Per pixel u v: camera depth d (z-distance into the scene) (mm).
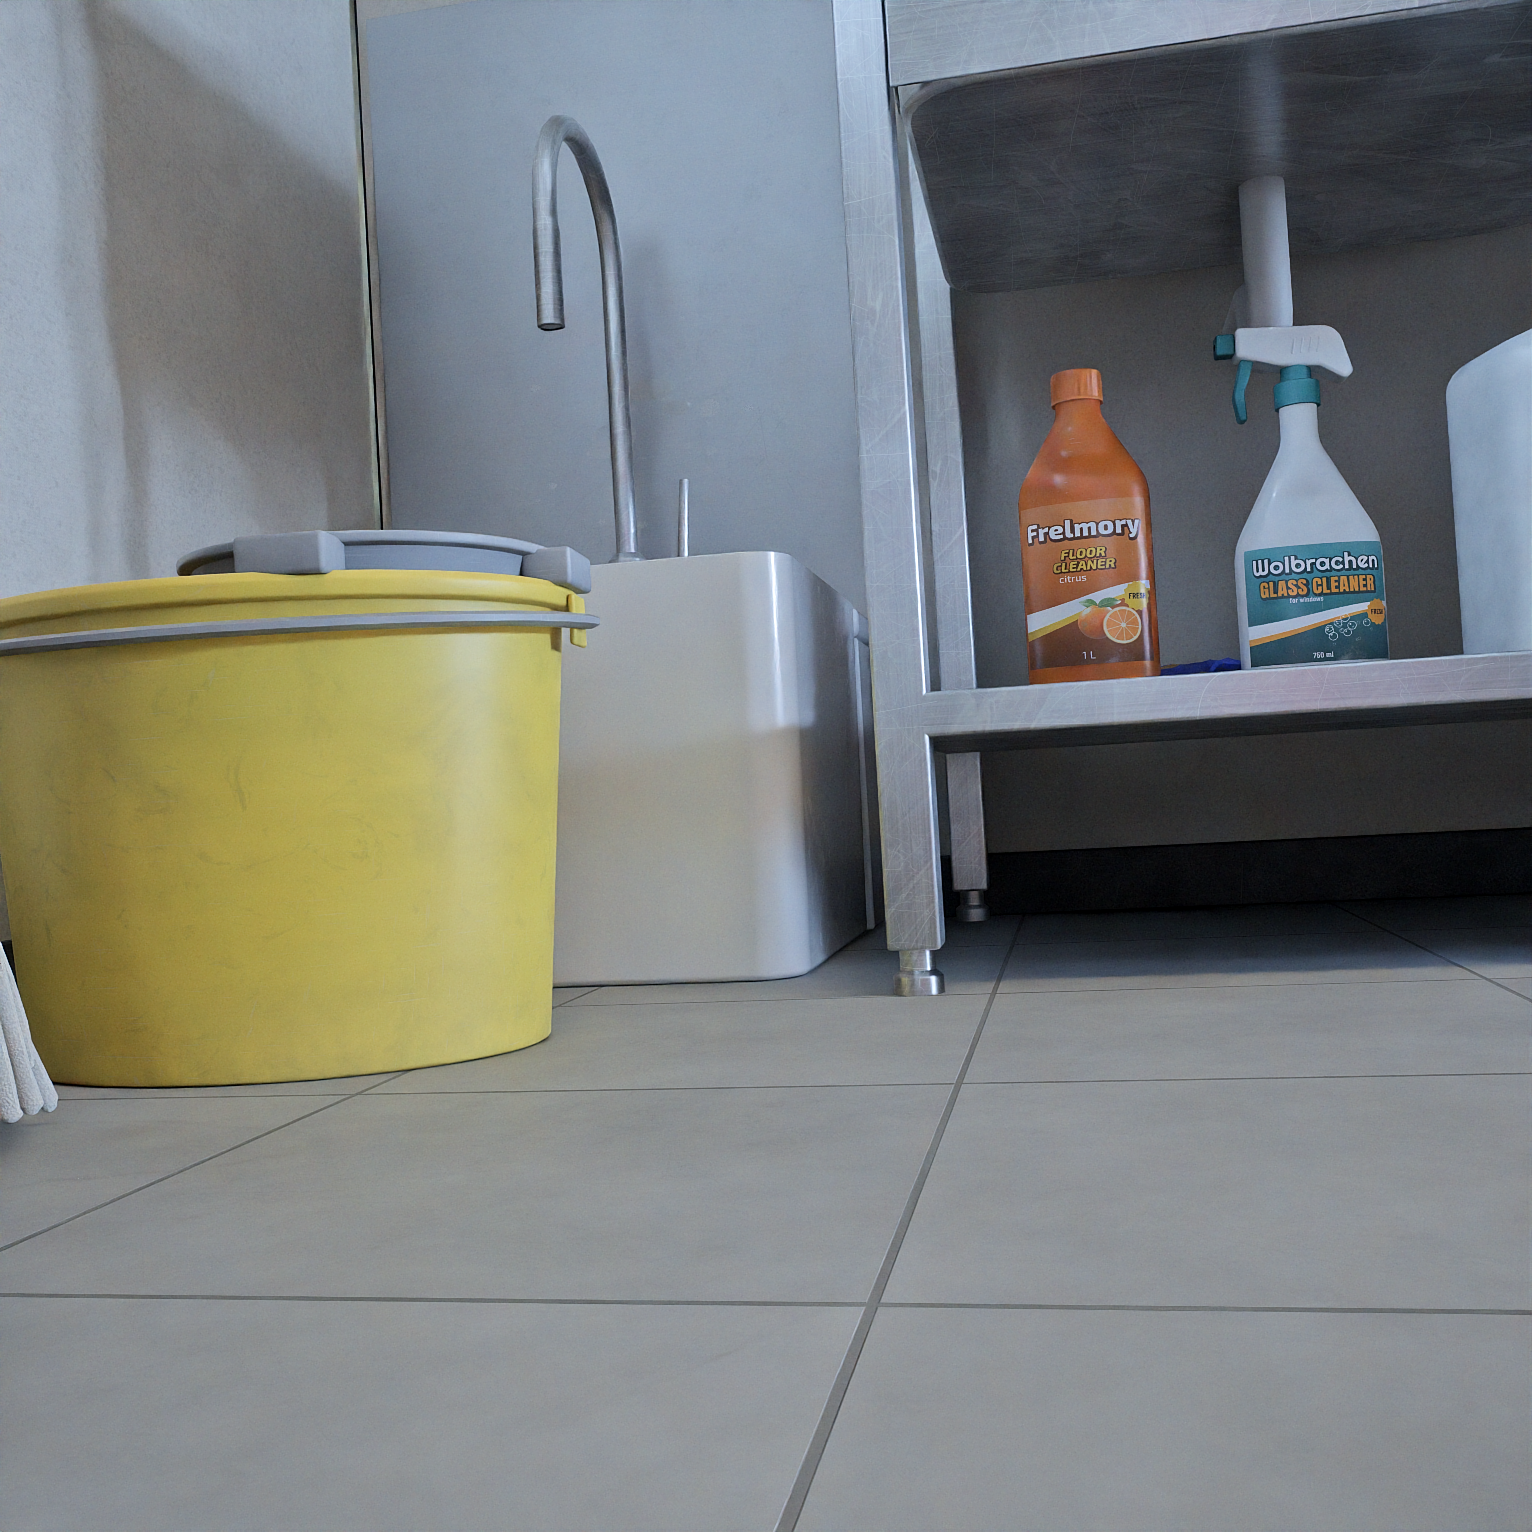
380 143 1729
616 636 1148
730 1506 294
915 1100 666
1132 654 1142
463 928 834
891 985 1063
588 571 917
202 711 794
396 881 814
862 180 1014
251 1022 800
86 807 812
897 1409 335
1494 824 1489
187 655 794
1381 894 1498
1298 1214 464
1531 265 1489
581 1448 324
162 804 799
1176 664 1454
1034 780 1579
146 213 1322
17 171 1158
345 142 1711
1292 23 945
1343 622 1115
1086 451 1158
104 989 815
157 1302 441
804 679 1185
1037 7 977
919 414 1608
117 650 800
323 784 801
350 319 1696
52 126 1203
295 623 775
